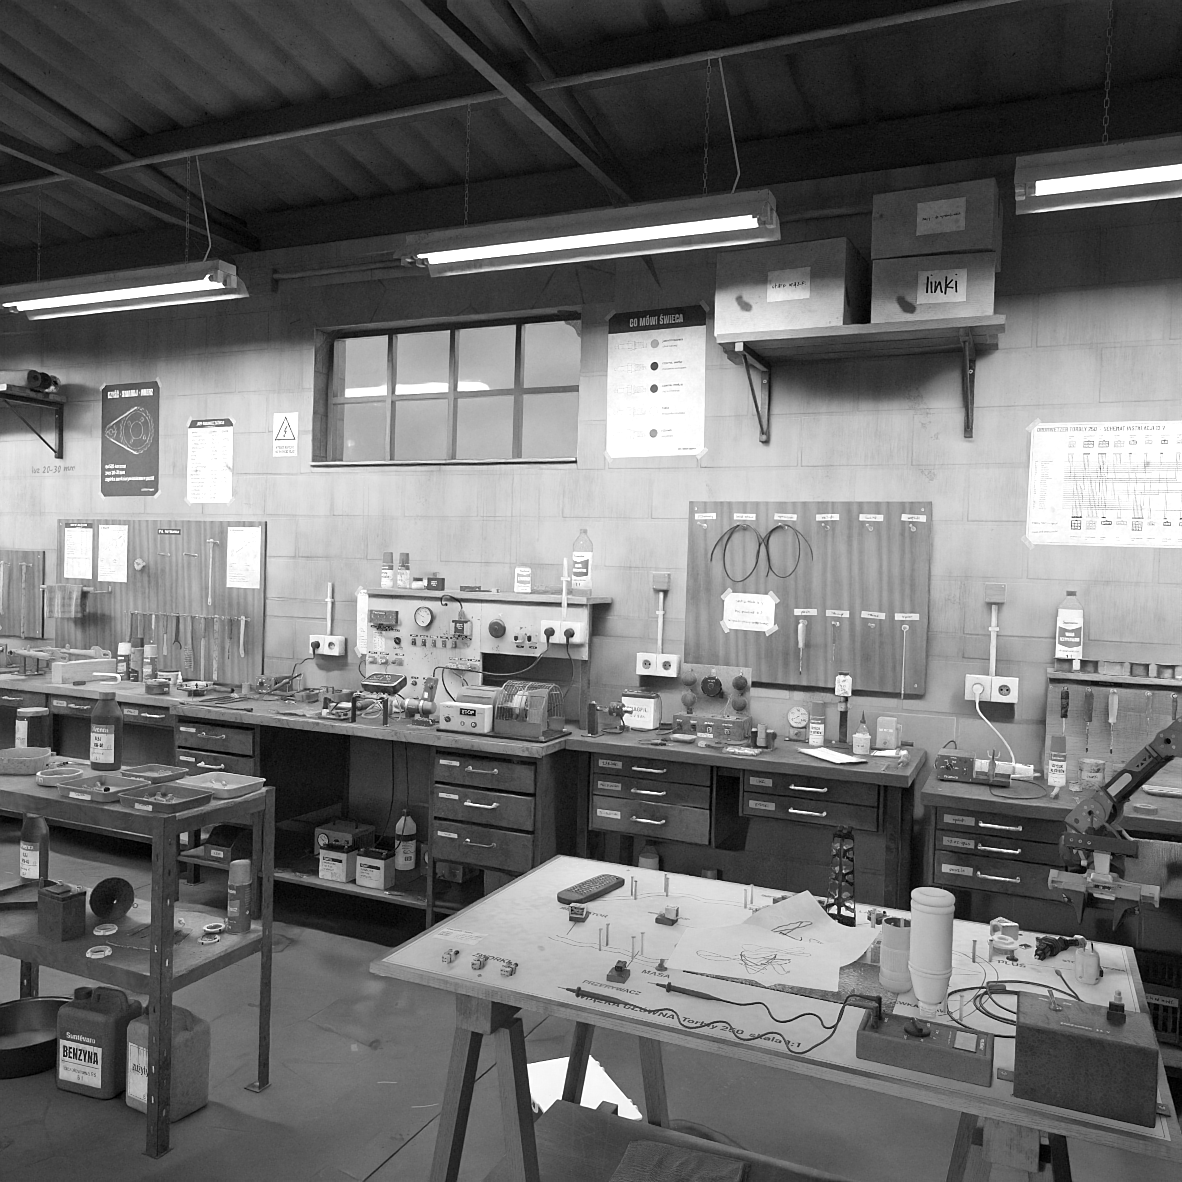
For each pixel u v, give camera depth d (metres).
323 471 4.743
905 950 1.679
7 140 3.720
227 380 4.982
